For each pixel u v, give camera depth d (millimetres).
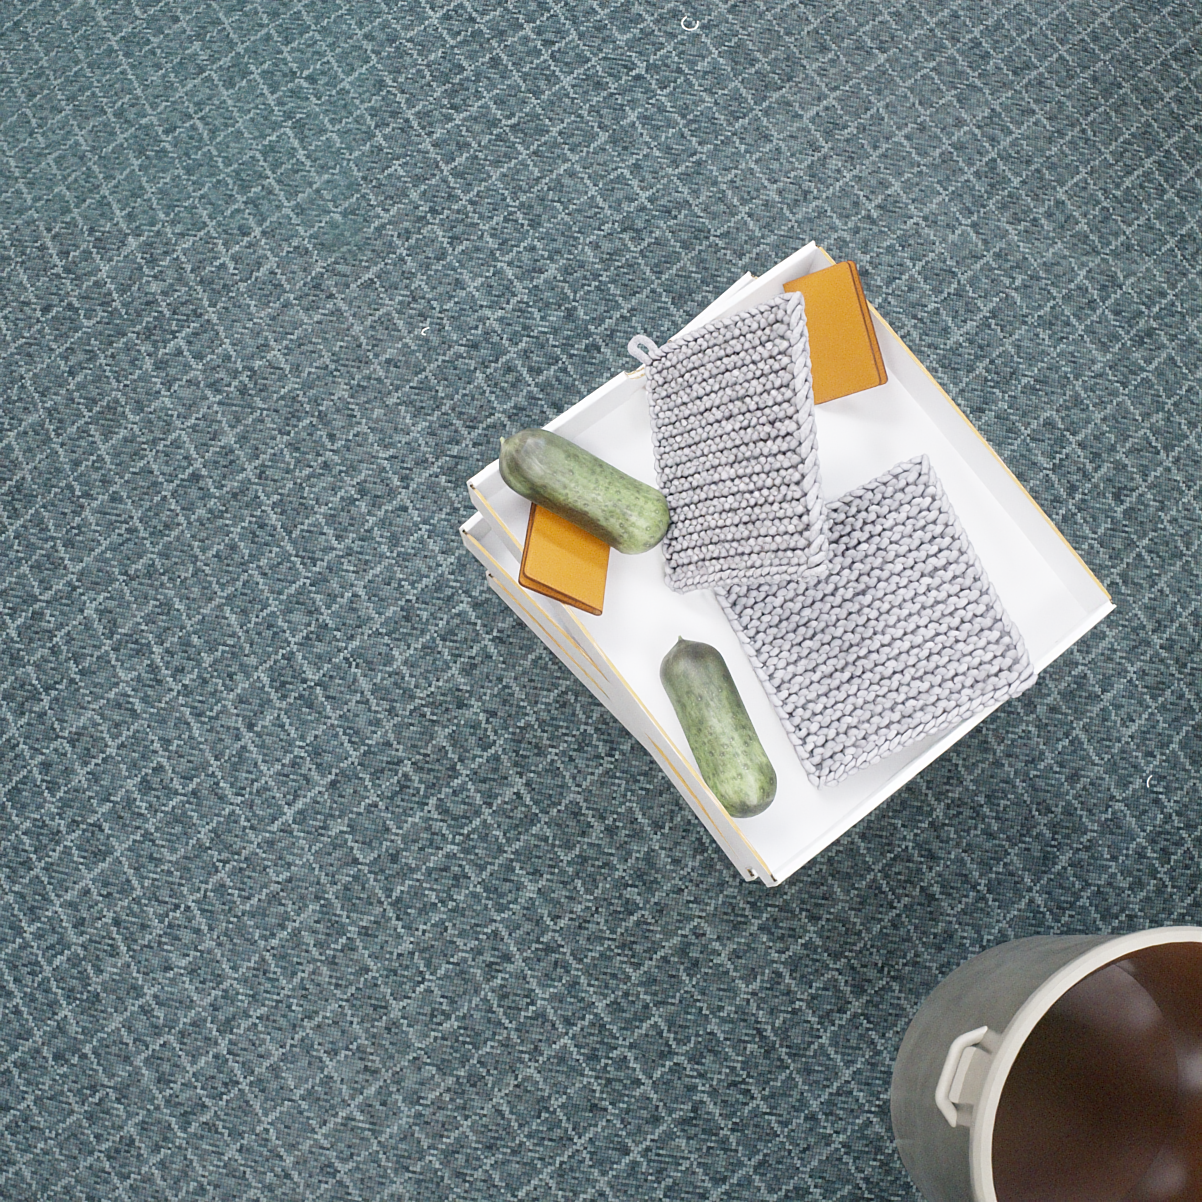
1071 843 1359
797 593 1137
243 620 1390
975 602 1098
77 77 1525
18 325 1455
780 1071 1306
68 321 1457
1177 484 1443
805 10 1560
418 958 1323
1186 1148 1227
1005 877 1351
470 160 1505
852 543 1125
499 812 1355
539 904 1337
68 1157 1268
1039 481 1440
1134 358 1473
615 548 1137
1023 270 1492
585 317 1467
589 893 1340
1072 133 1534
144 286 1467
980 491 1191
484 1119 1291
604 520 1112
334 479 1423
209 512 1413
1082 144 1531
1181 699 1393
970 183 1514
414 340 1458
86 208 1487
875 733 1109
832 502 1133
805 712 1121
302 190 1494
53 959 1312
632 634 1158
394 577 1403
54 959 1312
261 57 1532
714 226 1494
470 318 1464
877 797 1079
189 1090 1288
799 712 1122
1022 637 1083
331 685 1378
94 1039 1296
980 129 1530
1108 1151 1278
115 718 1366
